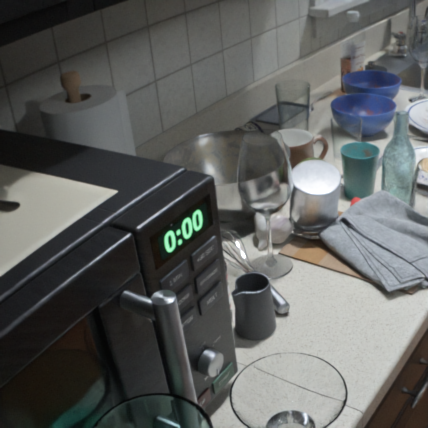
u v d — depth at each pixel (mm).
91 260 513
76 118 821
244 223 1117
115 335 565
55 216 571
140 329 596
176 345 552
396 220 1052
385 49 1962
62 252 523
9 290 484
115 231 547
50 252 523
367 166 1110
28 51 867
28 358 476
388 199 1097
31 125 926
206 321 697
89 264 509
